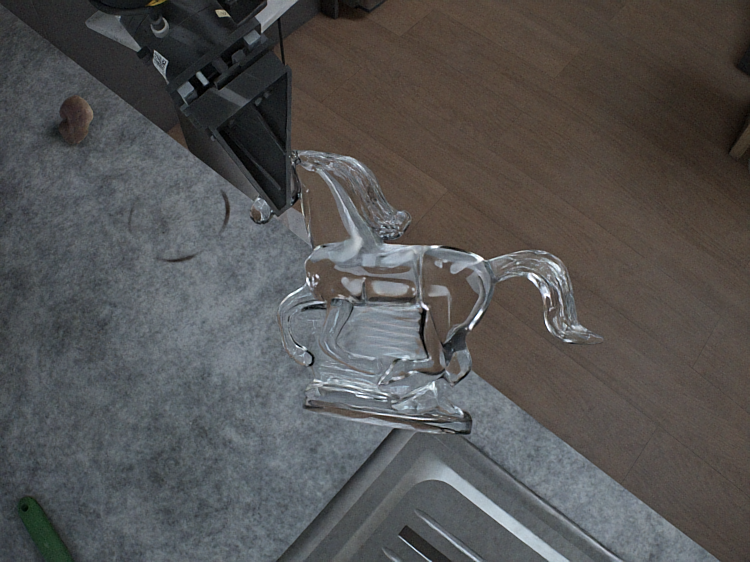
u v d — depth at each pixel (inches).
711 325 64.37
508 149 73.42
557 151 73.51
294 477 22.85
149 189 28.00
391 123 74.67
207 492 22.52
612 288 66.06
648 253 67.96
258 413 23.84
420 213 69.48
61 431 23.26
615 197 70.98
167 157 28.75
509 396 61.00
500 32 81.87
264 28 31.59
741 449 58.50
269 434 23.51
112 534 21.68
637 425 59.76
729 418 59.94
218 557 21.52
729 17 86.54
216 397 24.07
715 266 67.46
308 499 22.52
